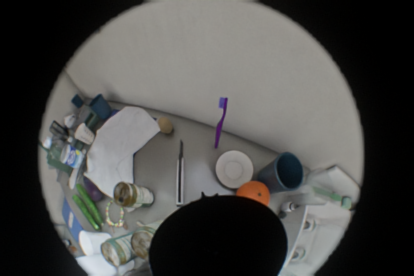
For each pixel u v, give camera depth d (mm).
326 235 292
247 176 272
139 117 369
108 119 394
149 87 287
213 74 189
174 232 82
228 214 102
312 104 132
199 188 280
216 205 86
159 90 287
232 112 263
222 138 328
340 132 120
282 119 205
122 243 149
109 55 181
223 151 313
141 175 297
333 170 193
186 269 75
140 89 308
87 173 292
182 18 92
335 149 159
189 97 275
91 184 251
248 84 177
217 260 96
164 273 57
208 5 64
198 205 78
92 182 261
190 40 133
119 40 135
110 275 95
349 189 178
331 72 60
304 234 401
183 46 147
